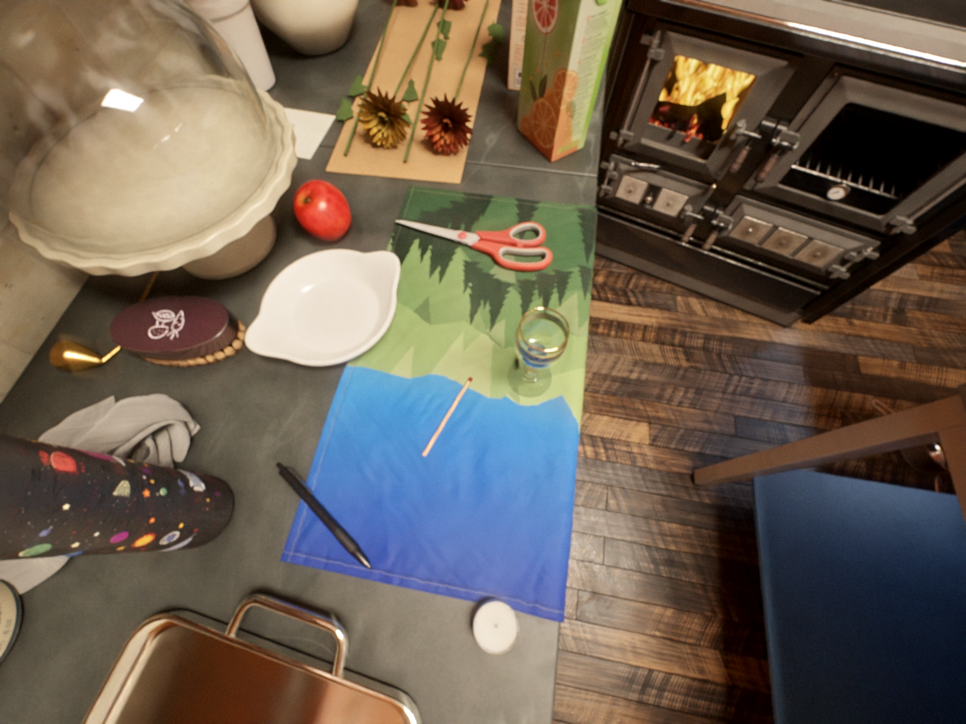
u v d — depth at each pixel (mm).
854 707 832
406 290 456
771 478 1021
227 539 353
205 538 335
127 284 467
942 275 1546
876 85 807
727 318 1485
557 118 481
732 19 819
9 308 403
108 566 345
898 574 929
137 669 310
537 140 537
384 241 486
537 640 318
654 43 913
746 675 1048
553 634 320
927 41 722
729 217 1183
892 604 905
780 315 1424
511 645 304
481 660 313
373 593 334
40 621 329
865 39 731
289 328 430
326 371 417
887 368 1393
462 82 608
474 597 330
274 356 390
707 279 1433
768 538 965
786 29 794
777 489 1010
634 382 1388
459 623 324
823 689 845
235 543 351
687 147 1147
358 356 423
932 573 929
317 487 369
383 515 358
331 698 300
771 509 991
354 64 634
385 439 386
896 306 1493
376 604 330
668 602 1118
